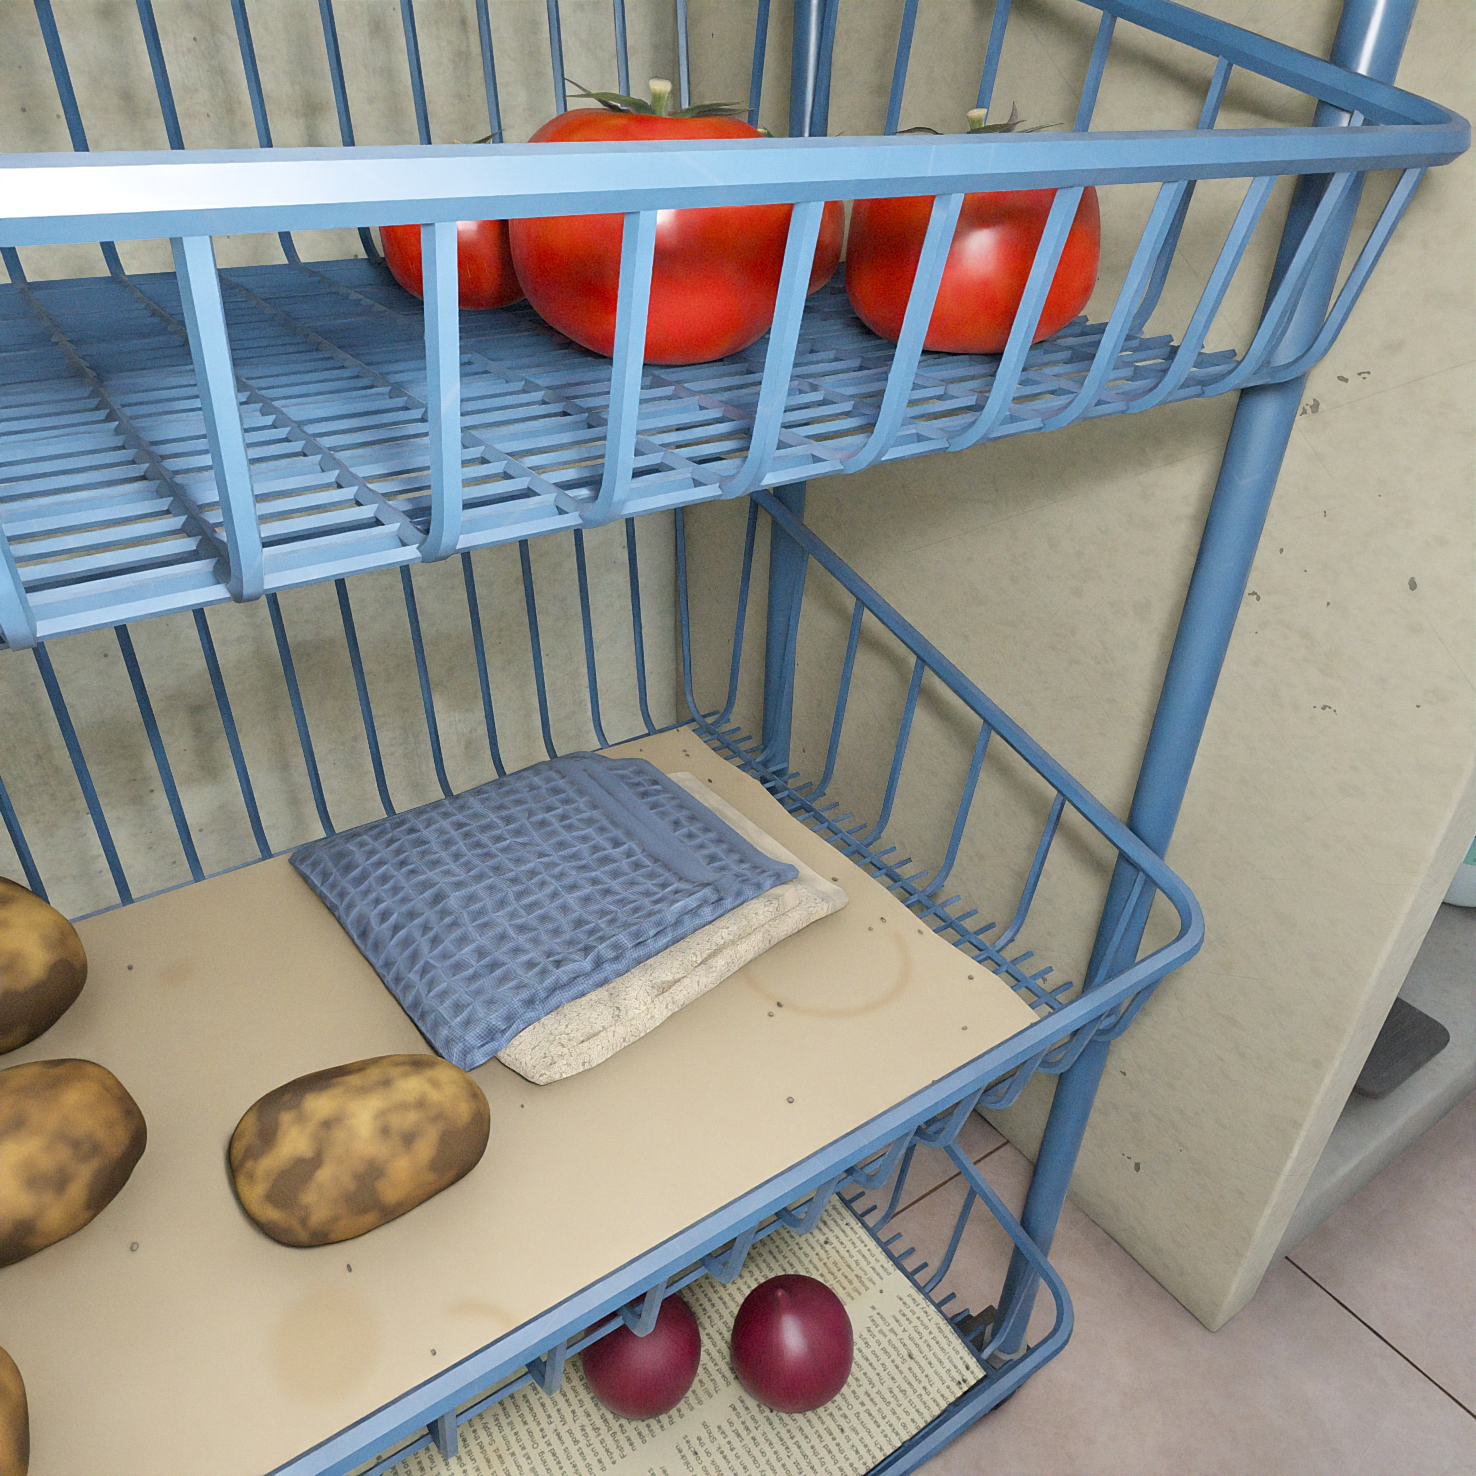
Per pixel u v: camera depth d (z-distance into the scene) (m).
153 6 0.558
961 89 0.536
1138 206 0.478
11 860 0.711
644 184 0.136
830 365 0.269
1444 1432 0.599
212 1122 0.352
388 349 0.275
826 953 0.425
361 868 0.431
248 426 0.219
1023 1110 0.729
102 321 0.291
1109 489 0.532
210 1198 0.329
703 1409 0.502
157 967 0.411
